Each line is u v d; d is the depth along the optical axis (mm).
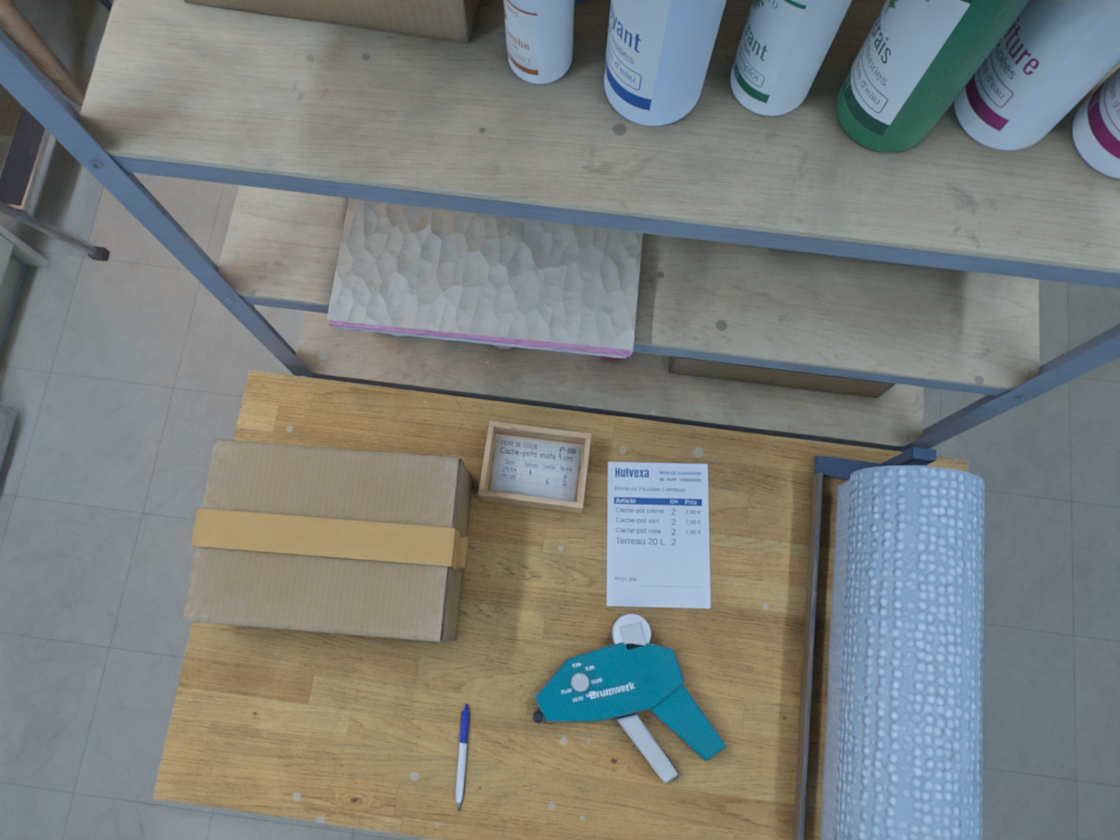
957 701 974
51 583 2075
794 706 1164
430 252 992
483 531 1223
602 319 972
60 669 2026
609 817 1131
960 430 1162
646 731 1129
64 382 2199
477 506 1232
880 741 983
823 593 1201
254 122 718
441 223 1001
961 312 1004
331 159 709
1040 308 2240
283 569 1056
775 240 712
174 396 2189
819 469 1232
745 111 719
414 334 995
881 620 1018
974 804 961
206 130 716
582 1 746
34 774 1970
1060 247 688
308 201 1042
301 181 720
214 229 2302
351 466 1087
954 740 963
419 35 735
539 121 717
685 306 1007
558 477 1232
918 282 1014
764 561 1212
